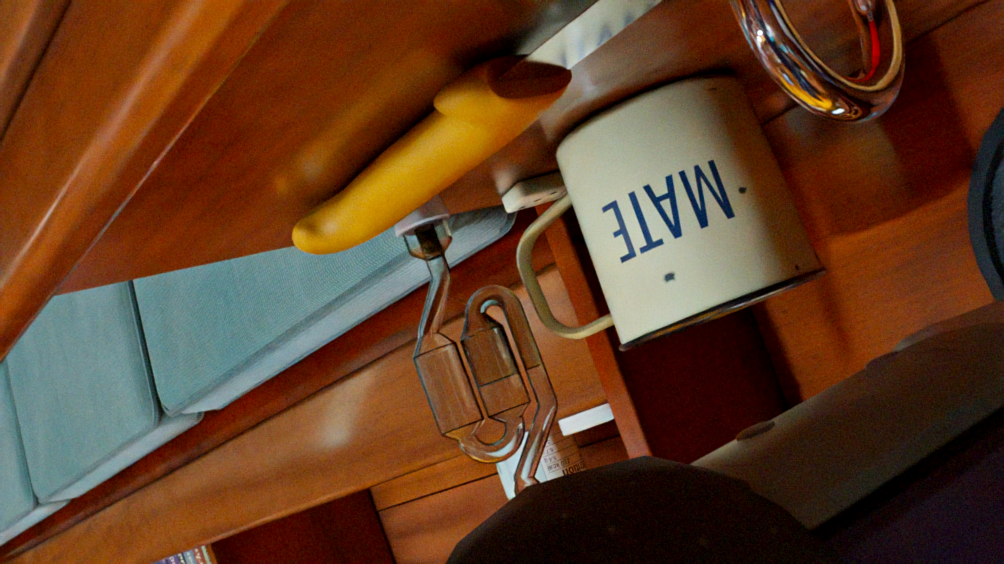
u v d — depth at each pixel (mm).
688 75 407
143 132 182
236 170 319
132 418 931
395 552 1188
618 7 270
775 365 587
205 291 770
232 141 293
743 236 396
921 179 499
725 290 394
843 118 139
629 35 332
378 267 606
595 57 342
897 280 521
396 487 1154
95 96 182
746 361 580
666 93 399
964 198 486
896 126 502
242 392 859
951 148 485
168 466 1138
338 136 325
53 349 1078
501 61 298
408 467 737
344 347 818
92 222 216
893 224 515
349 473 796
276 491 892
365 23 249
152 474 1179
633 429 523
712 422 551
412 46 275
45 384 1119
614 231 411
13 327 273
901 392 52
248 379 806
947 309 505
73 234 220
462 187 453
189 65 163
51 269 237
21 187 222
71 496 1237
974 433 50
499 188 482
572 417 692
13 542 1733
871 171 517
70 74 188
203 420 1042
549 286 590
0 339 280
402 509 1156
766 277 396
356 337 802
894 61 146
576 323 581
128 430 950
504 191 492
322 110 297
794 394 582
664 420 530
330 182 371
